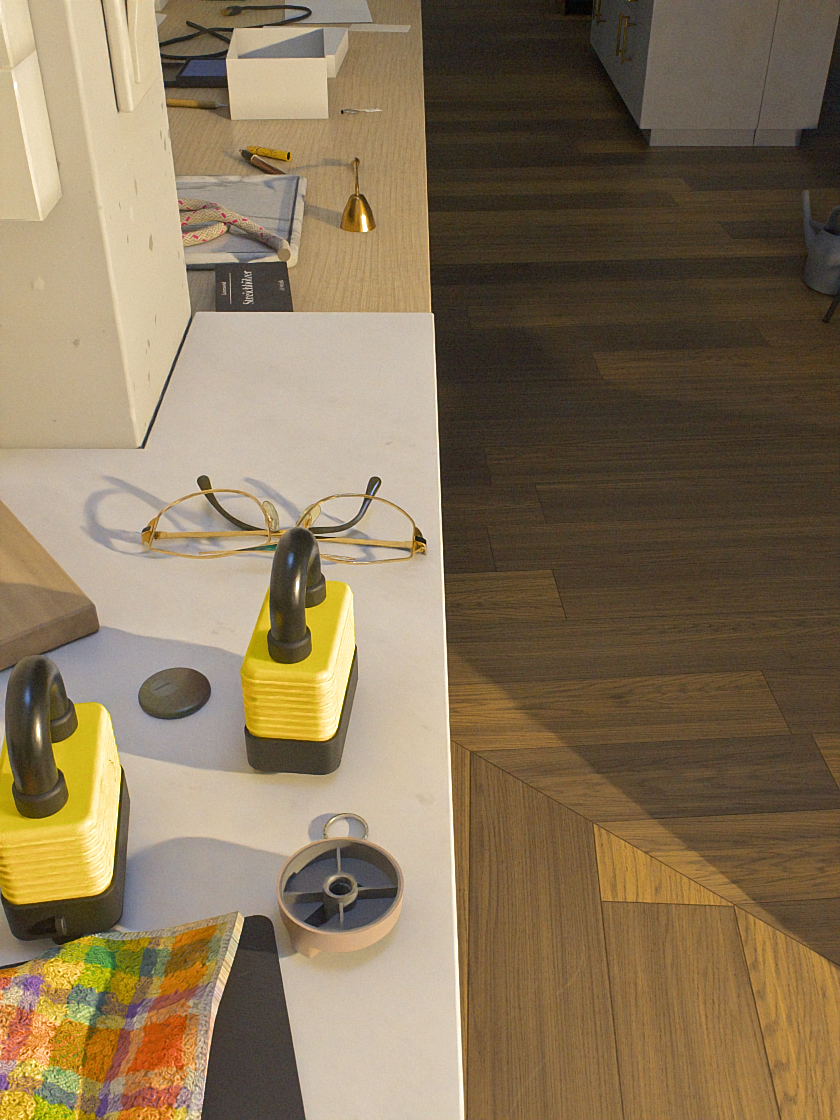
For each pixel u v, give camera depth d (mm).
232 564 594
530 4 6958
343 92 1572
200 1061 353
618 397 2827
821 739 1864
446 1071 369
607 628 2092
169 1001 373
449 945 408
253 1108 357
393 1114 358
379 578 585
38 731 367
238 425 714
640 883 1627
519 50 5943
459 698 1937
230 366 781
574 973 1508
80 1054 362
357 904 409
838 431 2694
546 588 2190
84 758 401
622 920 1576
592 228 3800
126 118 661
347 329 831
